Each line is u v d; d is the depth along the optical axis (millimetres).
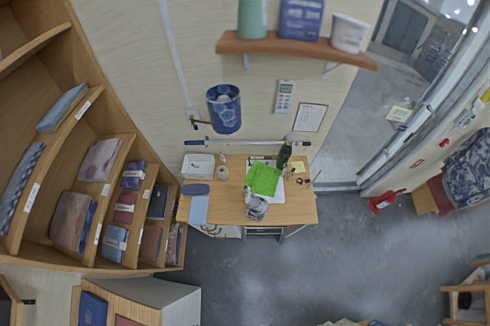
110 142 655
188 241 1455
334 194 1730
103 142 657
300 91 599
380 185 1415
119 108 599
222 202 815
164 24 356
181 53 460
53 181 438
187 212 780
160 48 432
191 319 817
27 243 225
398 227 1444
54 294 292
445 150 840
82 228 412
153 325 440
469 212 1344
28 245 218
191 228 1529
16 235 136
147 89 571
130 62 454
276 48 312
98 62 417
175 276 1252
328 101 629
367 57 328
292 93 610
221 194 839
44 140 311
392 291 1048
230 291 1206
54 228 356
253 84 582
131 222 784
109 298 470
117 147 663
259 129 796
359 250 1362
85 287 467
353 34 282
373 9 285
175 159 1034
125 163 1012
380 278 1159
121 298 485
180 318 674
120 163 641
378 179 1400
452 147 794
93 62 386
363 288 1133
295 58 482
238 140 845
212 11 349
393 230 1433
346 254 1355
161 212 1102
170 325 551
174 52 445
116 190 892
